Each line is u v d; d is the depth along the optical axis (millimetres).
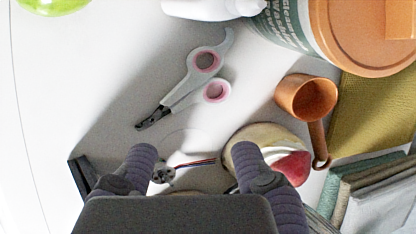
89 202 62
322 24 212
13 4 221
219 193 399
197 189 382
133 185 139
